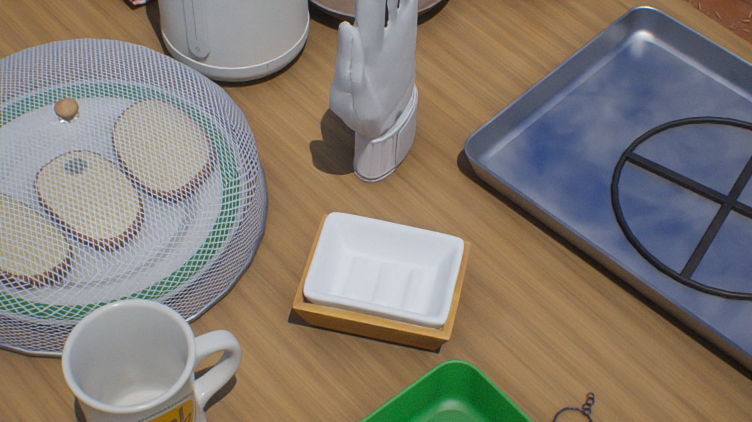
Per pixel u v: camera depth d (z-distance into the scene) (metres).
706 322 0.973
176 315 0.822
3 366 0.932
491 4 1.216
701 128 1.110
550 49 1.176
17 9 1.190
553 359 0.951
